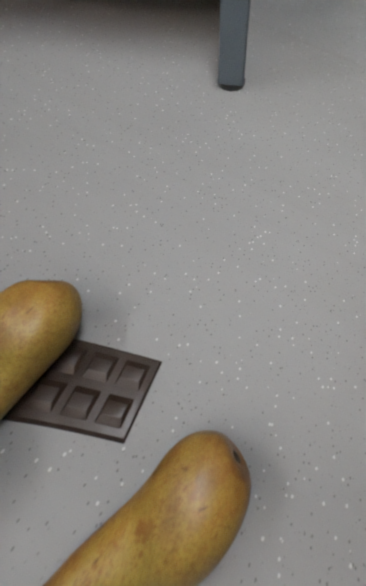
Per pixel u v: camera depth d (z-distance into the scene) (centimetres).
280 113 77.9
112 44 82.9
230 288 55.7
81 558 37.6
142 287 54.1
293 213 64.4
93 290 53.0
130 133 69.5
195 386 48.1
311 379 50.4
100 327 50.5
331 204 66.6
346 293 57.7
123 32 85.8
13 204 58.6
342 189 68.9
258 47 89.9
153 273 55.4
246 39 73.3
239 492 38.6
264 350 51.6
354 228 64.5
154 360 48.8
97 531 38.7
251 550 41.3
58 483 42.3
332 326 54.7
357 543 42.6
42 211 58.6
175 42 86.4
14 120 67.7
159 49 84.2
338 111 80.8
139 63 80.7
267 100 79.6
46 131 67.2
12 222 57.0
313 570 41.2
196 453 38.9
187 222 60.8
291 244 61.1
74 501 41.7
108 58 80.2
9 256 54.2
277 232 61.9
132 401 46.1
